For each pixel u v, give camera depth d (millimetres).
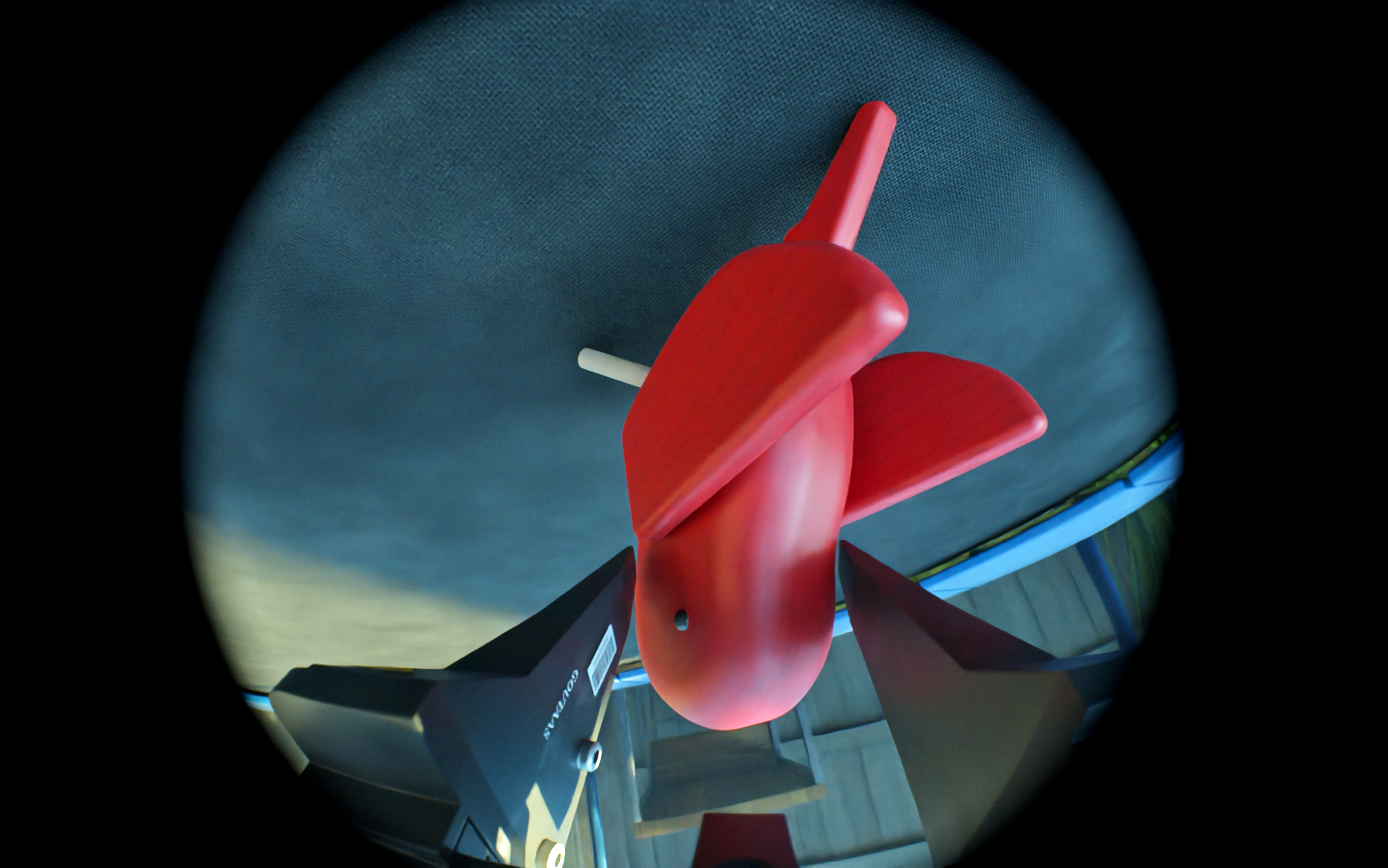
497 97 94
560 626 84
